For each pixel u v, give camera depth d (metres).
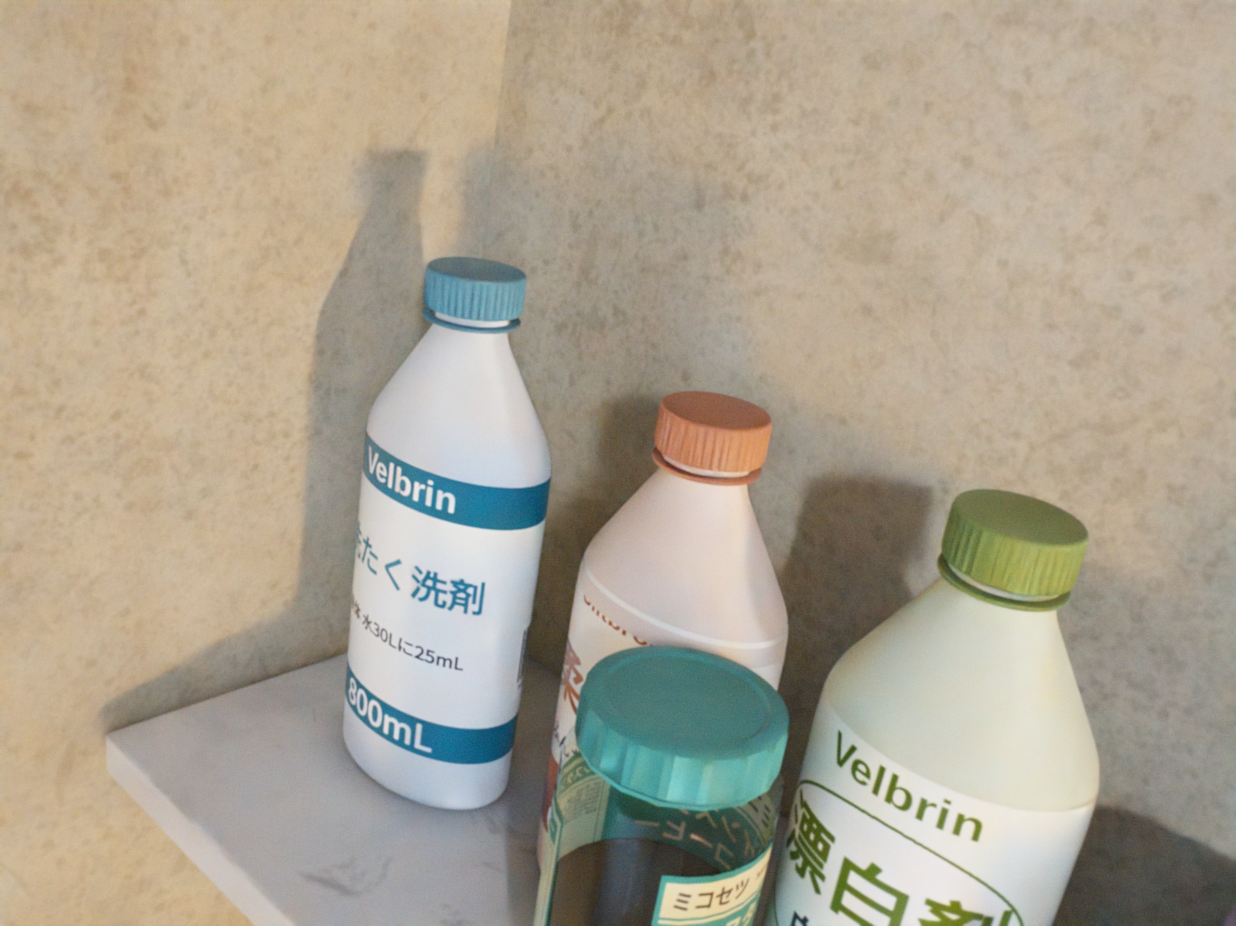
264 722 0.585
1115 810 0.468
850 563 0.533
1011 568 0.341
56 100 0.465
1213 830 0.443
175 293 0.532
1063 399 0.457
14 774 0.552
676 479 0.440
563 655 0.667
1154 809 0.458
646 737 0.357
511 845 0.530
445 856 0.517
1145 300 0.431
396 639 0.522
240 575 0.612
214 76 0.510
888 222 0.494
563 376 0.632
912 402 0.500
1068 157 0.441
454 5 0.589
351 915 0.476
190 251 0.530
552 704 0.639
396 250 0.615
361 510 0.532
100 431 0.527
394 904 0.485
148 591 0.574
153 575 0.573
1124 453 0.445
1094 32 0.427
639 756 0.356
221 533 0.594
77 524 0.534
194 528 0.581
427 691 0.522
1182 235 0.418
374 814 0.535
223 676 0.625
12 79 0.450
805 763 0.401
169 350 0.539
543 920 0.397
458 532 0.495
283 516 0.619
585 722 0.371
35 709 0.549
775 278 0.535
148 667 0.588
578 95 0.594
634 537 0.447
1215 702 0.436
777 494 0.554
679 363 0.579
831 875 0.382
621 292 0.596
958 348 0.483
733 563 0.430
